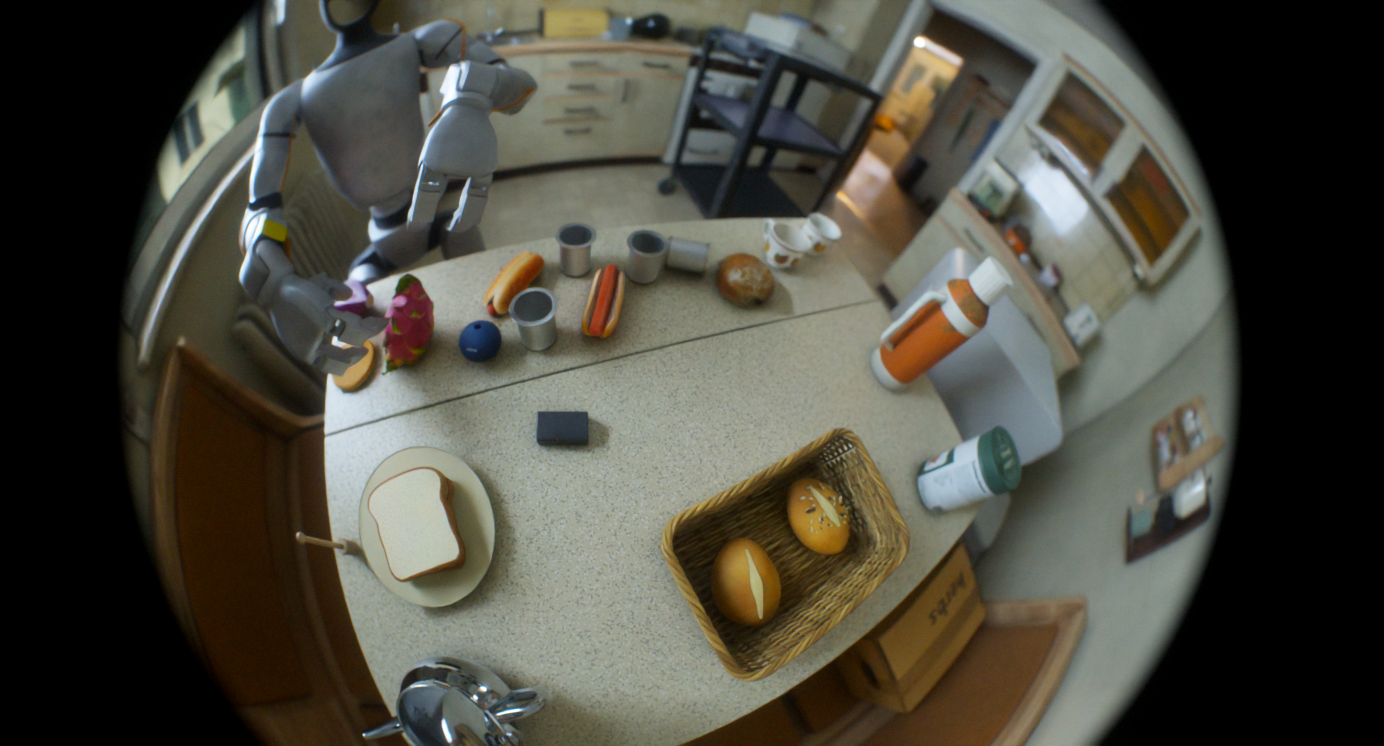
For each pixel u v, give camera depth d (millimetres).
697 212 1914
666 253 535
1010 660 318
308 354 226
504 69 311
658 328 509
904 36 1287
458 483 334
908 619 436
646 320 511
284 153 190
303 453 482
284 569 324
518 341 449
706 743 416
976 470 359
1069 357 870
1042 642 282
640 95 1567
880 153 3961
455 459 342
